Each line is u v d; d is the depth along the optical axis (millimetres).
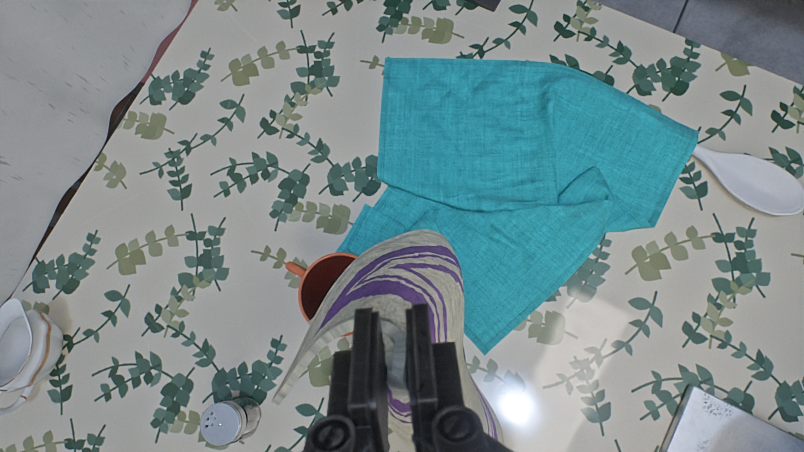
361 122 717
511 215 640
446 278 309
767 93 677
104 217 721
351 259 588
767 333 617
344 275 346
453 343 163
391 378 170
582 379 625
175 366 670
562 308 644
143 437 655
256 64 749
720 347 619
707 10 1571
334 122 720
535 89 703
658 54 701
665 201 657
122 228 715
